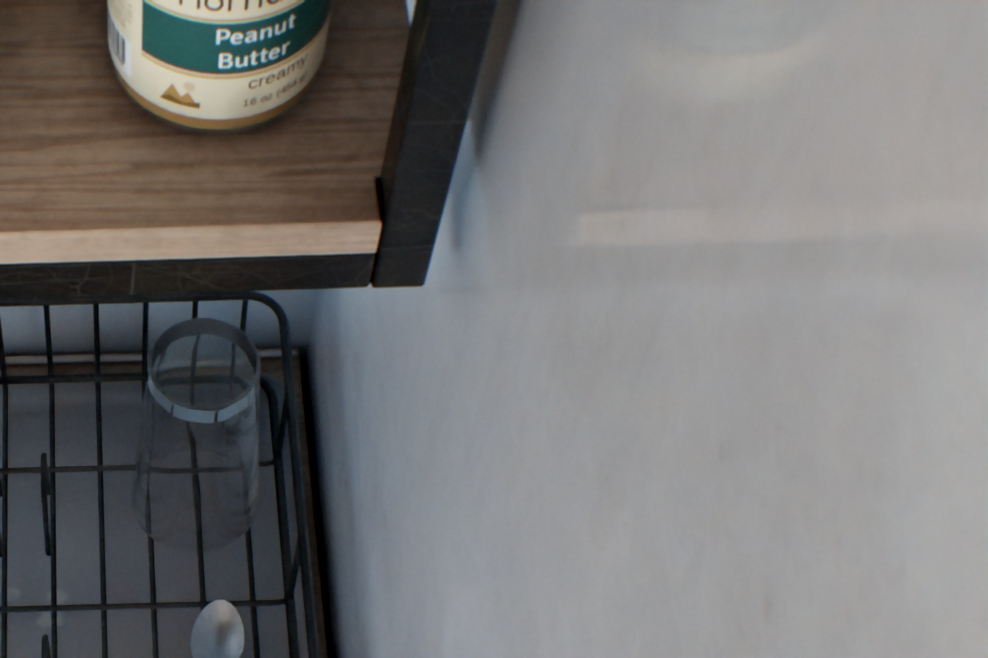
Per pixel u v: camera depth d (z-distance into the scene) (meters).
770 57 0.337
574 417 0.479
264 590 1.000
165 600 0.998
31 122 0.619
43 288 0.622
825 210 0.314
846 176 0.305
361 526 0.872
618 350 0.438
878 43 0.292
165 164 0.607
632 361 0.427
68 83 0.627
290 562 0.972
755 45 0.345
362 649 0.880
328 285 0.623
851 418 0.305
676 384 0.395
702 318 0.377
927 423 0.278
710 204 0.371
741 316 0.355
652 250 0.410
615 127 0.436
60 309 1.044
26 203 0.601
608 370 0.446
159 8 0.565
